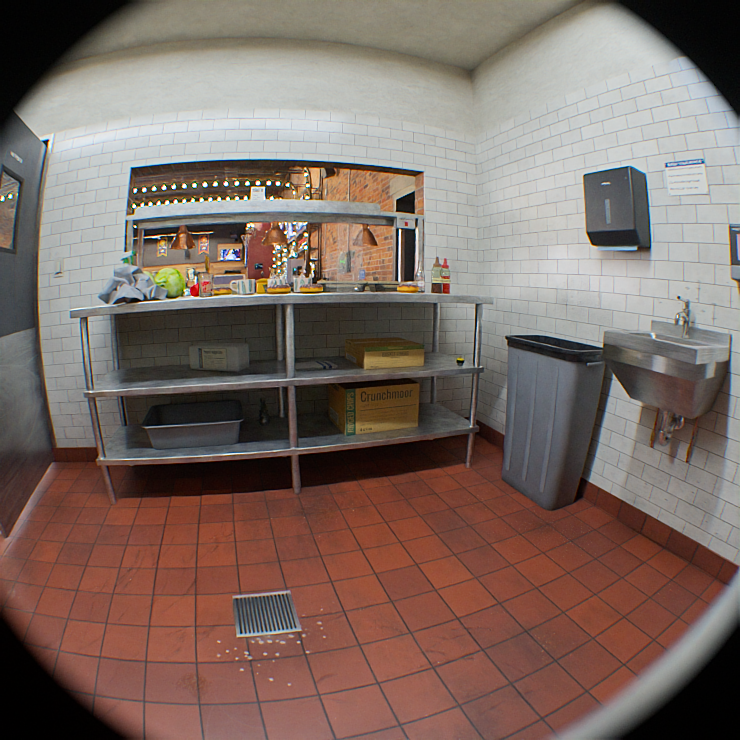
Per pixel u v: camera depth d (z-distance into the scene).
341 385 2.024
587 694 0.658
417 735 0.628
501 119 2.079
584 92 1.403
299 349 2.308
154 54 1.571
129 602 0.984
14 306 1.421
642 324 1.404
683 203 1.089
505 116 2.035
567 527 1.519
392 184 4.566
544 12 1.332
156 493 1.751
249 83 1.849
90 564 1.114
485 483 1.994
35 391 1.704
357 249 6.062
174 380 1.688
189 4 1.233
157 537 1.394
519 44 1.705
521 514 1.668
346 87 2.040
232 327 2.156
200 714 0.625
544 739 0.547
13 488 1.234
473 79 2.246
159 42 1.540
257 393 2.277
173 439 1.709
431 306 2.523
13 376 1.409
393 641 0.976
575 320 1.799
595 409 1.596
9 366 1.365
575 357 1.482
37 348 1.743
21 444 1.424
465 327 2.633
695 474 1.137
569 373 1.513
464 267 2.545
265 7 1.434
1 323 1.272
